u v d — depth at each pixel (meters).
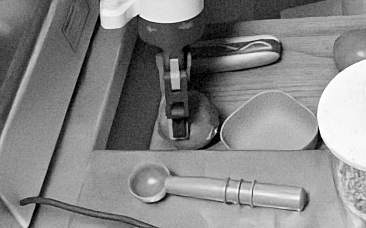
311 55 0.976
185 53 0.843
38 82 0.756
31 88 0.743
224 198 0.689
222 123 0.946
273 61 0.968
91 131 0.807
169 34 0.802
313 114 0.861
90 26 0.873
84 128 0.812
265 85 0.965
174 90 0.815
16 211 0.713
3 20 0.790
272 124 0.917
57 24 0.796
